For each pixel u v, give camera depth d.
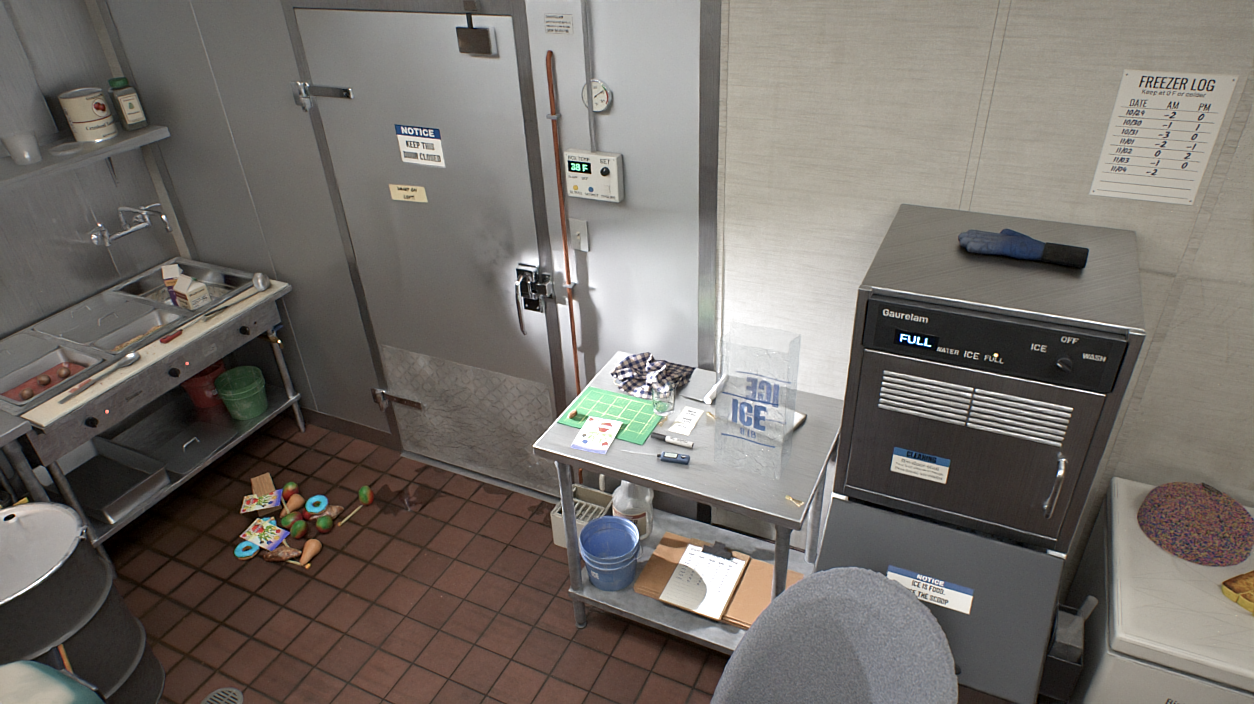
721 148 2.375
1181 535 1.974
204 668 2.900
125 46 3.304
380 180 3.053
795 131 2.254
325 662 2.896
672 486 2.293
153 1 3.102
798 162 2.295
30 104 3.172
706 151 2.398
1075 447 1.762
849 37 2.068
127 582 3.270
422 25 2.619
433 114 2.783
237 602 3.153
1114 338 1.612
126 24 3.235
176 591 3.217
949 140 2.087
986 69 1.967
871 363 1.880
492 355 3.273
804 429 2.477
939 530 1.988
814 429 2.475
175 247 3.857
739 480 2.295
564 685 2.768
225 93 3.185
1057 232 1.992
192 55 3.158
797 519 2.152
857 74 2.105
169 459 3.566
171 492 3.732
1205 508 2.023
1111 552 2.043
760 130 2.297
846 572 1.752
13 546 2.447
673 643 2.892
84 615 2.455
